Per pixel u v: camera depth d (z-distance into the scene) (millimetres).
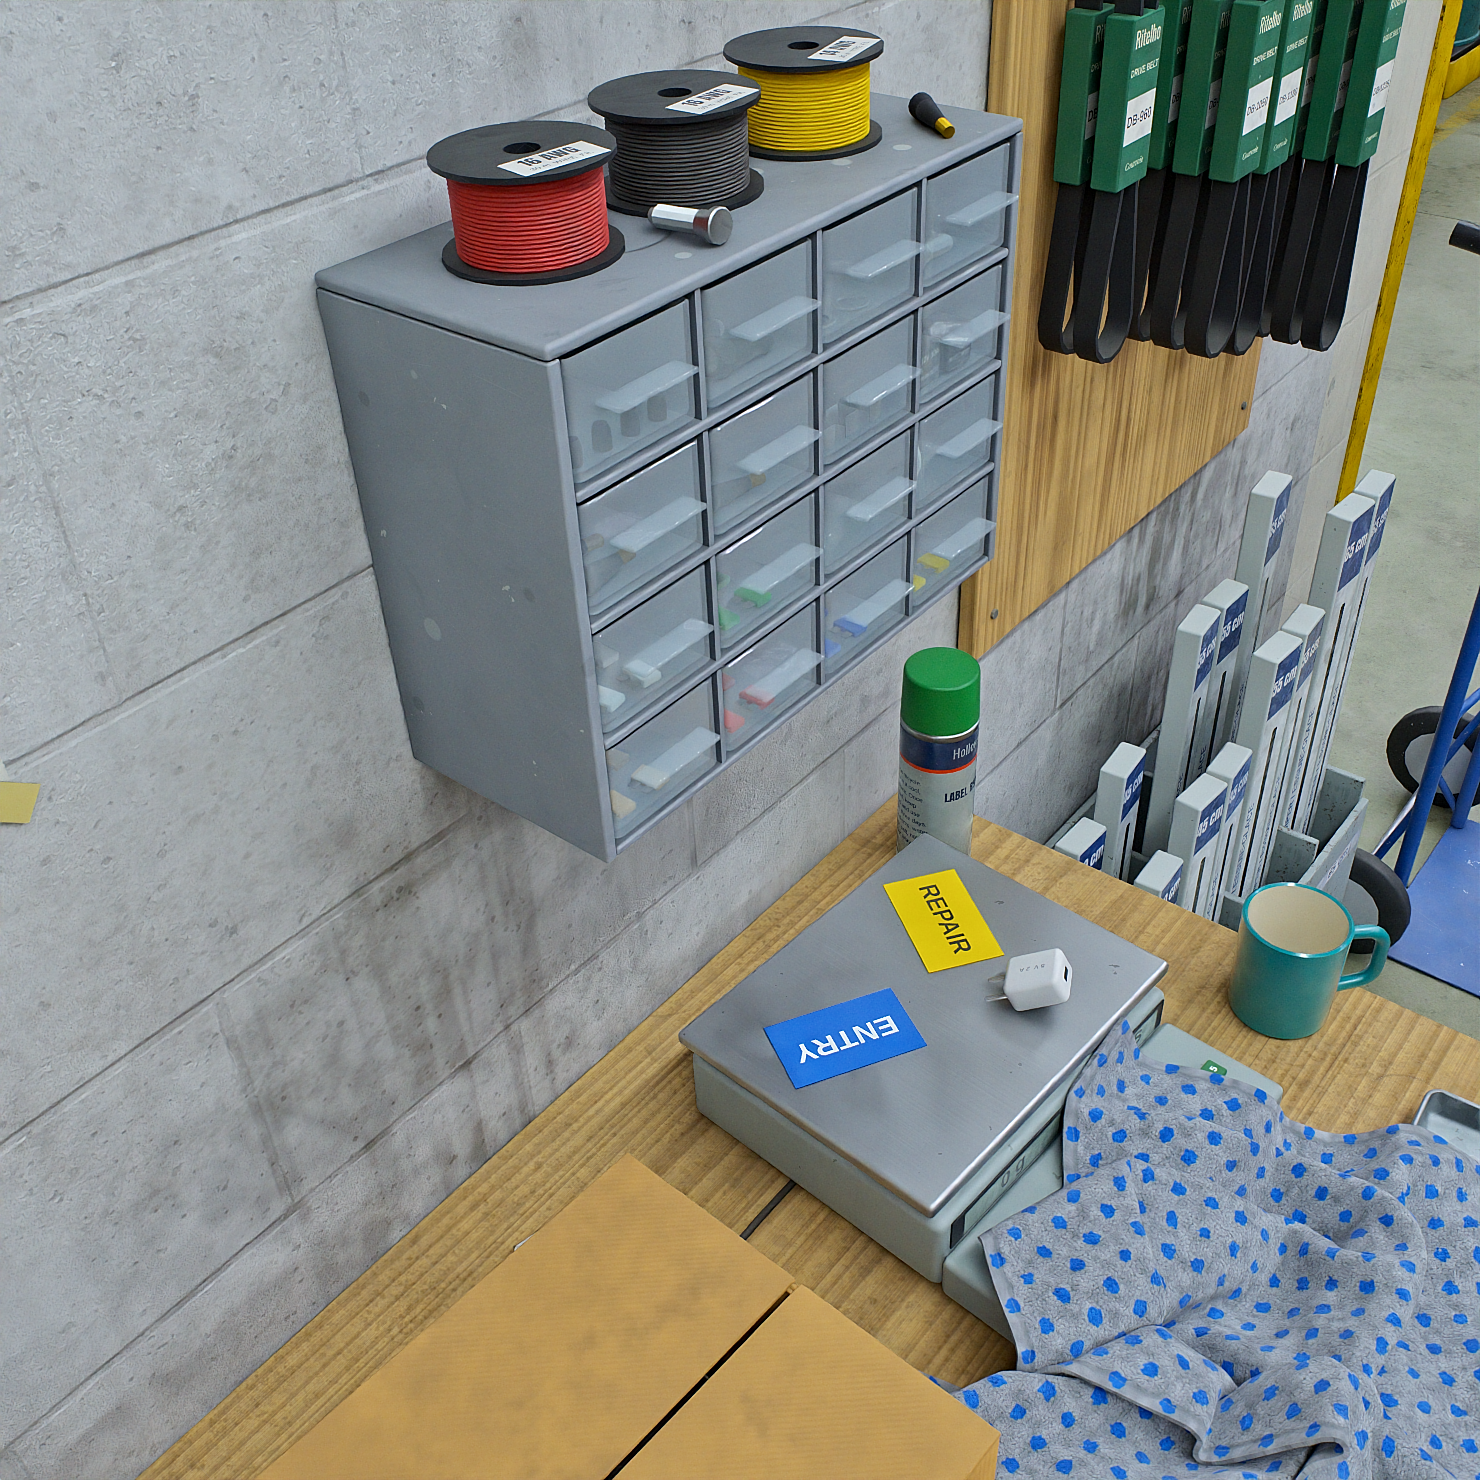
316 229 752
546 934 1115
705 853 1248
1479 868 2656
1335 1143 1126
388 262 762
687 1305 855
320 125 733
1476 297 4628
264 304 744
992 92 1165
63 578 712
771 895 1362
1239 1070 1136
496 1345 839
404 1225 1105
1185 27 1265
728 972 1295
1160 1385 935
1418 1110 1121
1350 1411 915
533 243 727
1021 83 1165
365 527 844
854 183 832
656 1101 1190
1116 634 1796
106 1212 875
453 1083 1091
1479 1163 1104
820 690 970
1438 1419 950
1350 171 1523
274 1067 940
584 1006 1188
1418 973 2479
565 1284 868
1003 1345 1018
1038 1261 991
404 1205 1097
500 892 1054
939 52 1106
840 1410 803
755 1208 1110
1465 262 4850
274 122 714
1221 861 1722
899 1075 1077
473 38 784
